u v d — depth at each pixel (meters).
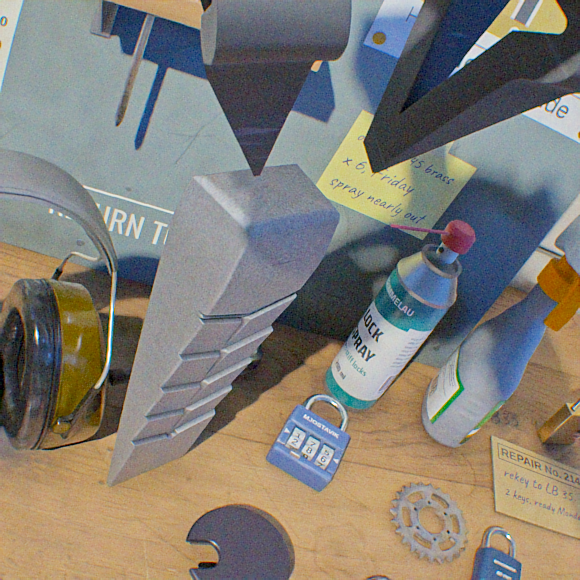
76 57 0.385
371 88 0.410
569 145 0.439
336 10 0.081
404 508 0.464
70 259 0.502
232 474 0.429
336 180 0.458
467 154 0.446
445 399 0.512
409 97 0.148
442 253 0.433
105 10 0.352
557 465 0.570
